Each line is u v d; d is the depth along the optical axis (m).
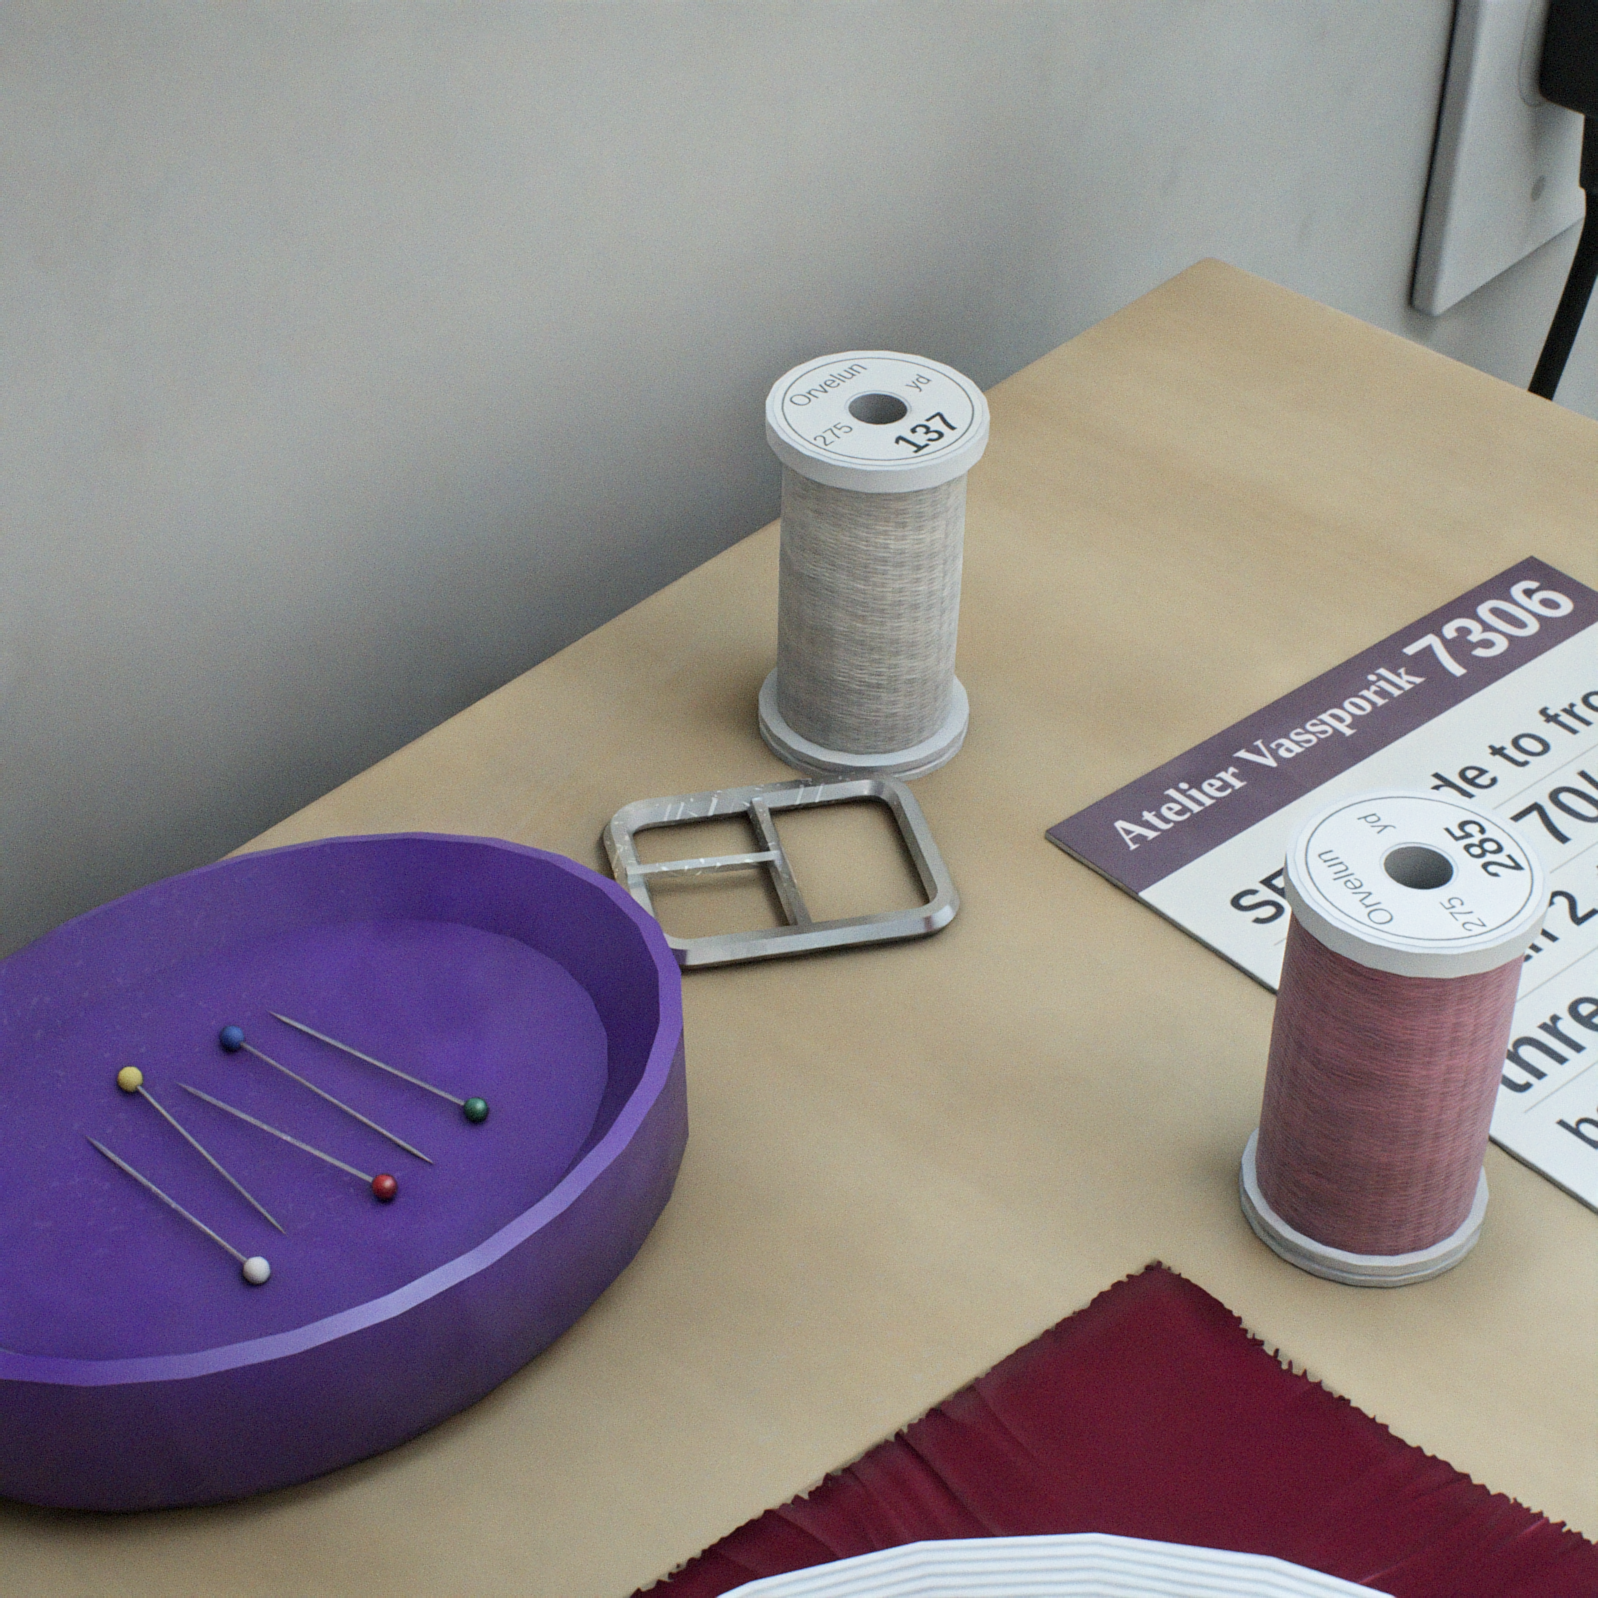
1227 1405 0.411
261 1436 0.387
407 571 0.539
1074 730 0.512
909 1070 0.455
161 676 0.507
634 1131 0.410
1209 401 0.582
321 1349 0.383
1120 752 0.508
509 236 0.524
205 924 0.442
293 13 0.471
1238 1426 0.409
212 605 0.509
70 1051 0.428
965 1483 0.401
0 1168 0.412
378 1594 0.387
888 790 0.494
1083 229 0.646
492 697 0.514
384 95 0.491
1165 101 0.649
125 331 0.472
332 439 0.513
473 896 0.448
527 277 0.531
